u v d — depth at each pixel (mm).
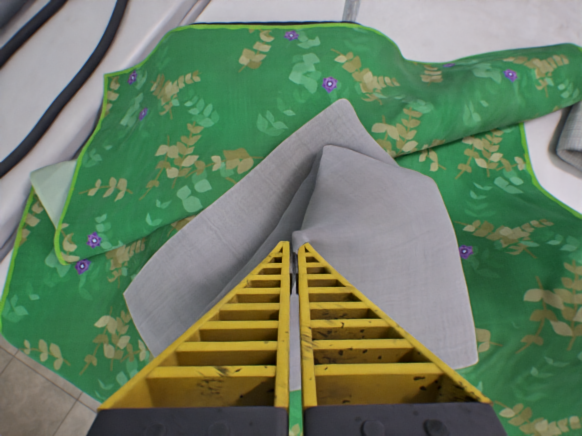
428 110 227
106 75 287
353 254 168
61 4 300
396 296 188
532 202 243
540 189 256
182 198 209
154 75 258
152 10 305
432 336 194
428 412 74
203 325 102
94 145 261
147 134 240
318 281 126
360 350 93
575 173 273
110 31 291
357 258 170
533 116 268
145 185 226
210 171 212
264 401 88
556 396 206
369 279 179
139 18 303
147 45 302
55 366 232
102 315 232
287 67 233
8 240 277
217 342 95
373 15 306
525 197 249
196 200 208
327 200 178
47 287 242
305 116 226
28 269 245
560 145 270
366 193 178
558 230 208
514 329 198
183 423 73
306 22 255
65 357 229
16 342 235
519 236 218
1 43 294
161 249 213
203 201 209
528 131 281
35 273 244
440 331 194
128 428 72
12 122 278
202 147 221
